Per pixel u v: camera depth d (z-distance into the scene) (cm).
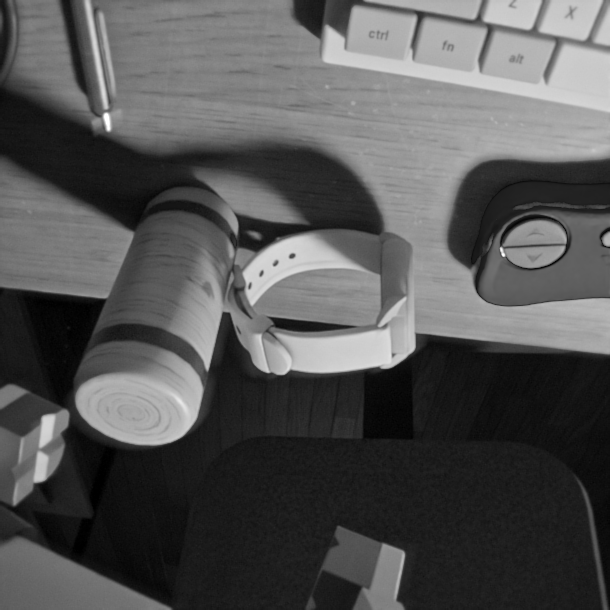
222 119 27.7
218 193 30.4
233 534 65.0
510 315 34.2
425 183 29.0
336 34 23.2
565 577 59.9
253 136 28.1
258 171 29.3
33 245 33.5
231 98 27.0
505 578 60.2
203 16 24.6
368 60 23.9
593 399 153.8
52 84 27.1
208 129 28.1
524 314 34.0
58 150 29.4
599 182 28.2
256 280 31.0
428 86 25.9
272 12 24.3
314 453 70.2
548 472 66.7
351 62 24.0
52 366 162.4
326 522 65.0
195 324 25.1
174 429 24.4
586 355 143.6
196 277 26.4
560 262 29.1
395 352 28.1
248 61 25.8
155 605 9.4
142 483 198.5
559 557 61.0
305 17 24.4
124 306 24.6
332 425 169.3
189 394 23.6
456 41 22.1
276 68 25.9
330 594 12.4
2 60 26.2
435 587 60.2
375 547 13.3
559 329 34.5
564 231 27.8
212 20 24.7
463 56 22.4
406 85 25.9
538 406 157.2
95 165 29.8
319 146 28.2
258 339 26.9
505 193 28.4
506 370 149.2
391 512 65.1
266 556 63.3
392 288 26.5
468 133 27.1
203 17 24.7
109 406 23.7
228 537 64.9
